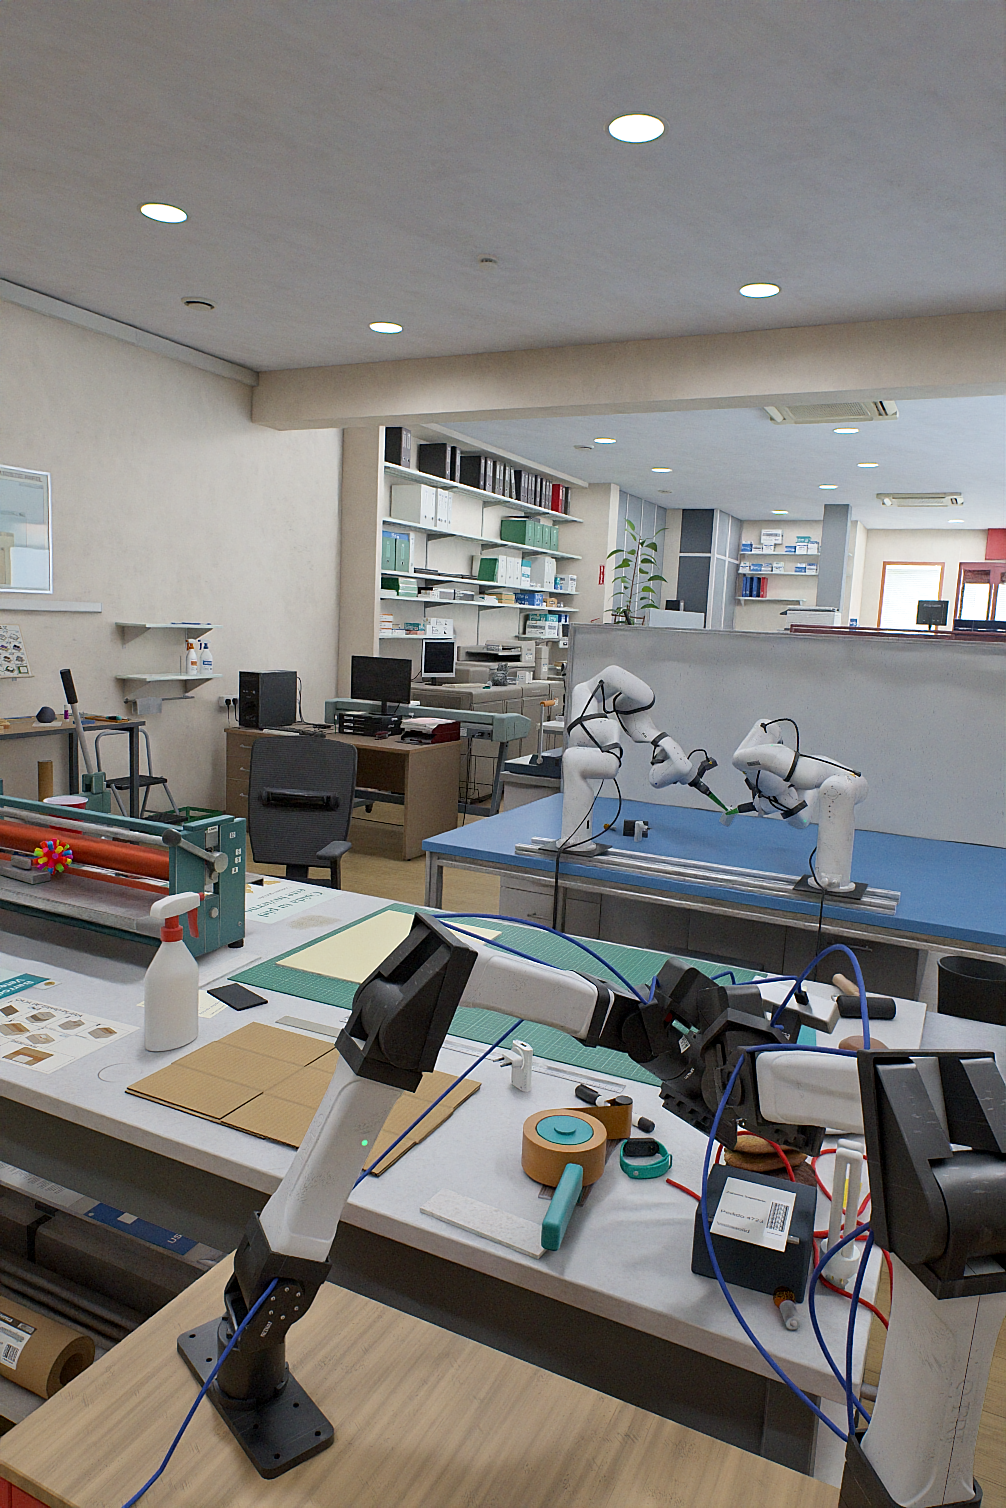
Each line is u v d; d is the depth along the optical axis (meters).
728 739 3.959
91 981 1.838
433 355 6.549
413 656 9.676
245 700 7.029
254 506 7.413
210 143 3.680
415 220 4.313
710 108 3.268
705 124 3.373
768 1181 1.140
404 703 6.887
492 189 3.964
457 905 5.526
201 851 1.900
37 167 3.955
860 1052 0.664
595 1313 1.058
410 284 5.155
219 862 1.946
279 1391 0.918
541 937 2.203
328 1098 0.933
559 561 12.360
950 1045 3.361
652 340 5.937
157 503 6.564
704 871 2.974
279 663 7.859
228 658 7.327
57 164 3.919
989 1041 3.410
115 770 6.473
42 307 5.585
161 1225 1.411
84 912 1.875
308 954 2.010
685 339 5.851
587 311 5.469
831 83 3.086
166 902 1.552
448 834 3.357
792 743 3.845
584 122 3.398
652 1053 1.049
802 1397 0.722
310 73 3.167
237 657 7.413
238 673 7.441
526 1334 1.159
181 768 7.008
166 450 6.587
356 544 8.361
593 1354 1.122
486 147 3.611
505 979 0.969
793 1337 0.996
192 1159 1.300
